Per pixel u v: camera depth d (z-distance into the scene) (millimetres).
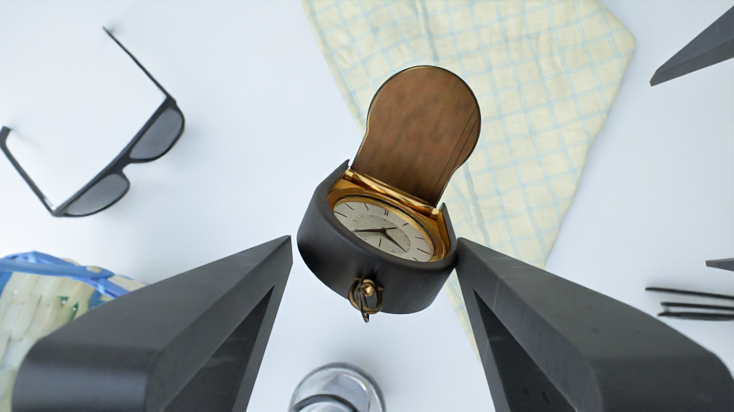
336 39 474
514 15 451
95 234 474
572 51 445
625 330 81
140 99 486
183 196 471
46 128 491
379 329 442
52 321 411
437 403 430
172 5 494
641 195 435
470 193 446
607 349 75
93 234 475
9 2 510
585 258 433
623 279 429
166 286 98
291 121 470
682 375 70
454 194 448
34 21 505
